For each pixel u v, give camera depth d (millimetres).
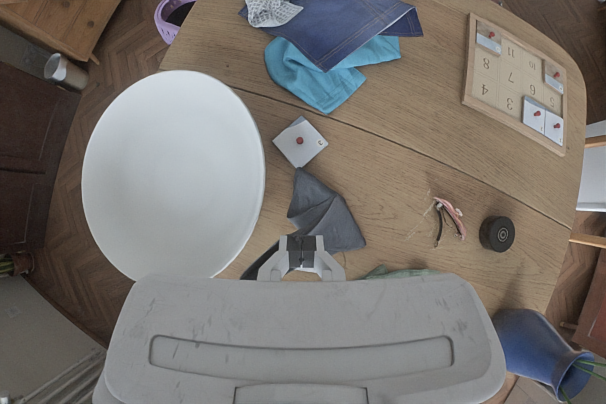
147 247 336
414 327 98
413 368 84
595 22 1018
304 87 348
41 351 809
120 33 1200
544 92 335
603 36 1011
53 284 1183
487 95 342
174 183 362
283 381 83
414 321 101
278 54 362
